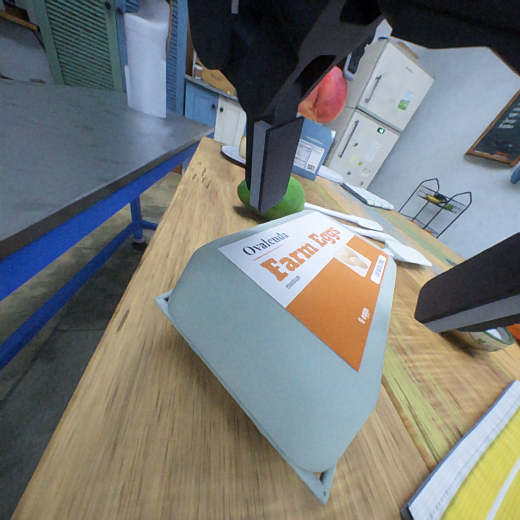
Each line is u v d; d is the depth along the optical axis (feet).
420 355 0.573
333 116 1.138
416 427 0.403
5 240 0.438
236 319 0.219
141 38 1.574
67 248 0.624
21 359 1.997
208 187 0.979
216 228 0.717
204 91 5.478
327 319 0.242
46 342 2.172
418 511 0.282
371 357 0.222
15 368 1.934
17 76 5.664
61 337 2.248
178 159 1.498
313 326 0.226
